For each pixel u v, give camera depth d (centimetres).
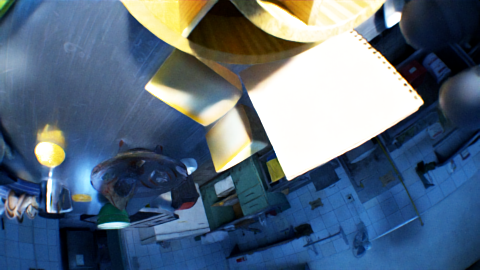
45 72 17.8
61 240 324.0
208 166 266.5
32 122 22.2
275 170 229.9
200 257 281.3
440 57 164.9
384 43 157.9
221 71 28.6
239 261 278.7
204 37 15.5
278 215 279.3
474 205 113.4
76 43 17.5
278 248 264.1
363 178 217.3
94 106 26.9
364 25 31.0
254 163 262.9
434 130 169.6
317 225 239.2
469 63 107.7
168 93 28.9
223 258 313.6
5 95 15.3
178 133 42.1
